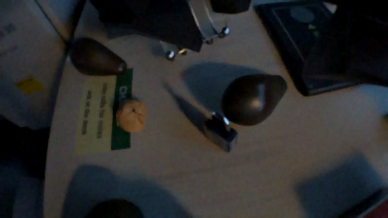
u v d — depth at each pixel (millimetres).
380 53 66
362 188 222
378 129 258
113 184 261
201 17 414
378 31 64
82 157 284
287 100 300
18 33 582
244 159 264
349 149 251
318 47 116
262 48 356
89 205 247
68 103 338
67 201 250
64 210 243
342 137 261
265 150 267
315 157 253
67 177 269
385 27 61
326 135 266
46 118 1084
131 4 95
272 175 249
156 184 257
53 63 755
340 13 89
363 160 240
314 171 244
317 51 116
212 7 69
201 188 250
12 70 713
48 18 632
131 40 400
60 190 259
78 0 823
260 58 345
